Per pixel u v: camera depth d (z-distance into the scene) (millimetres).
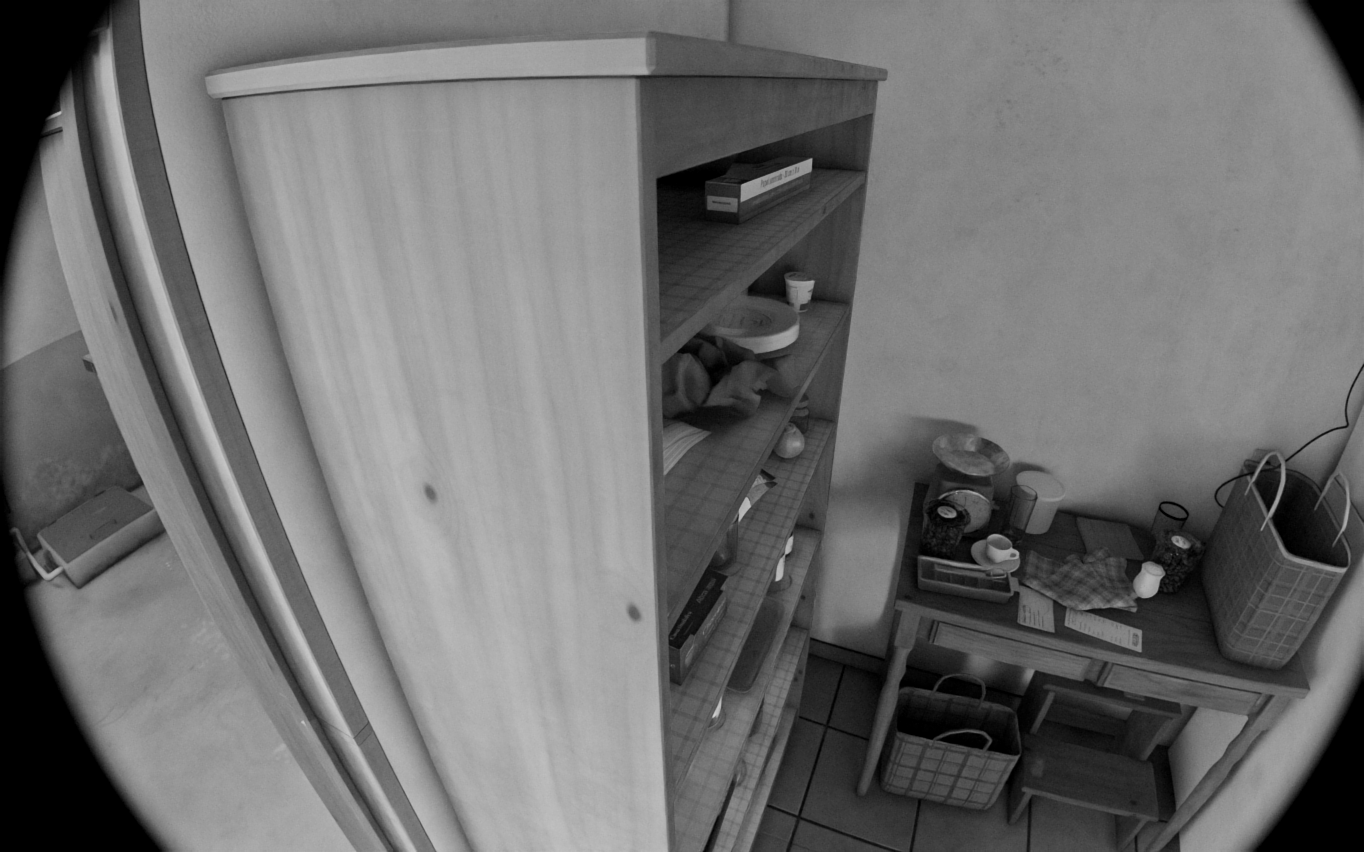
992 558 1484
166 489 805
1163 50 1173
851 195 1251
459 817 959
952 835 1695
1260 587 1121
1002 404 1641
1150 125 1244
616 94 342
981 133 1386
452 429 519
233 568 642
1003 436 1677
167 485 796
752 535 1119
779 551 1082
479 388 485
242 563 642
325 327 528
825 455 1539
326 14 553
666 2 1178
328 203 463
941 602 1393
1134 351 1455
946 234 1513
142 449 784
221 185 499
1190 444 1489
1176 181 1269
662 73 335
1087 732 1974
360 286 488
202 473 586
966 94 1363
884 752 1847
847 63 790
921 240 1541
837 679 2209
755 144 547
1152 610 1349
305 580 658
